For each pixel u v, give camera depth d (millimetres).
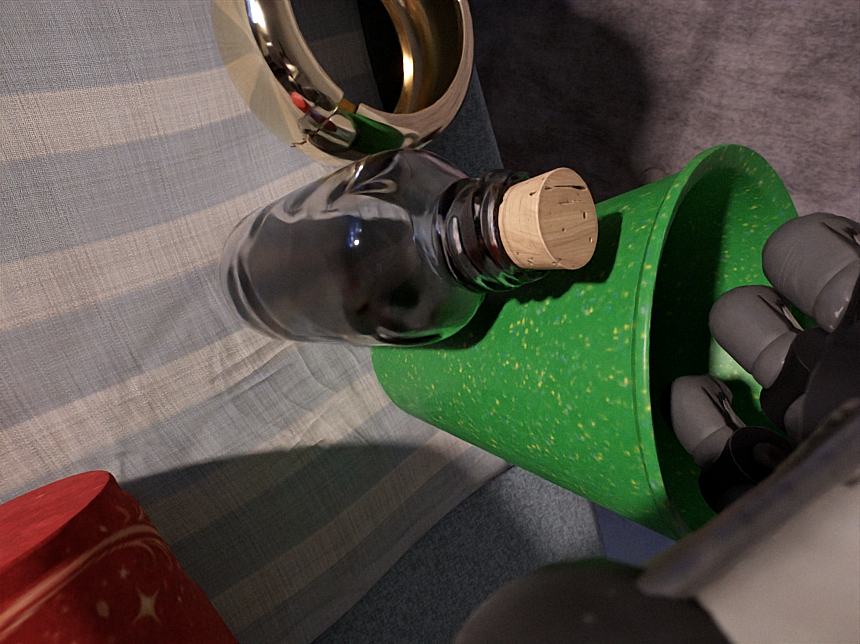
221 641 106
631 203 102
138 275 137
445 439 196
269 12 124
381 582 183
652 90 389
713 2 351
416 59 186
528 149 470
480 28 464
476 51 471
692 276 145
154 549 100
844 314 62
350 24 172
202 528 147
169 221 142
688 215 130
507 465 215
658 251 84
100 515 92
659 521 95
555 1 412
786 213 123
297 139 144
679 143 397
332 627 172
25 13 123
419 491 189
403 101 184
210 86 148
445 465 196
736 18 343
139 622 89
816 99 330
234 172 152
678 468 136
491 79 475
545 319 104
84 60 130
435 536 196
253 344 155
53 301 127
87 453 131
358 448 175
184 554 144
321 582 167
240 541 153
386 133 144
